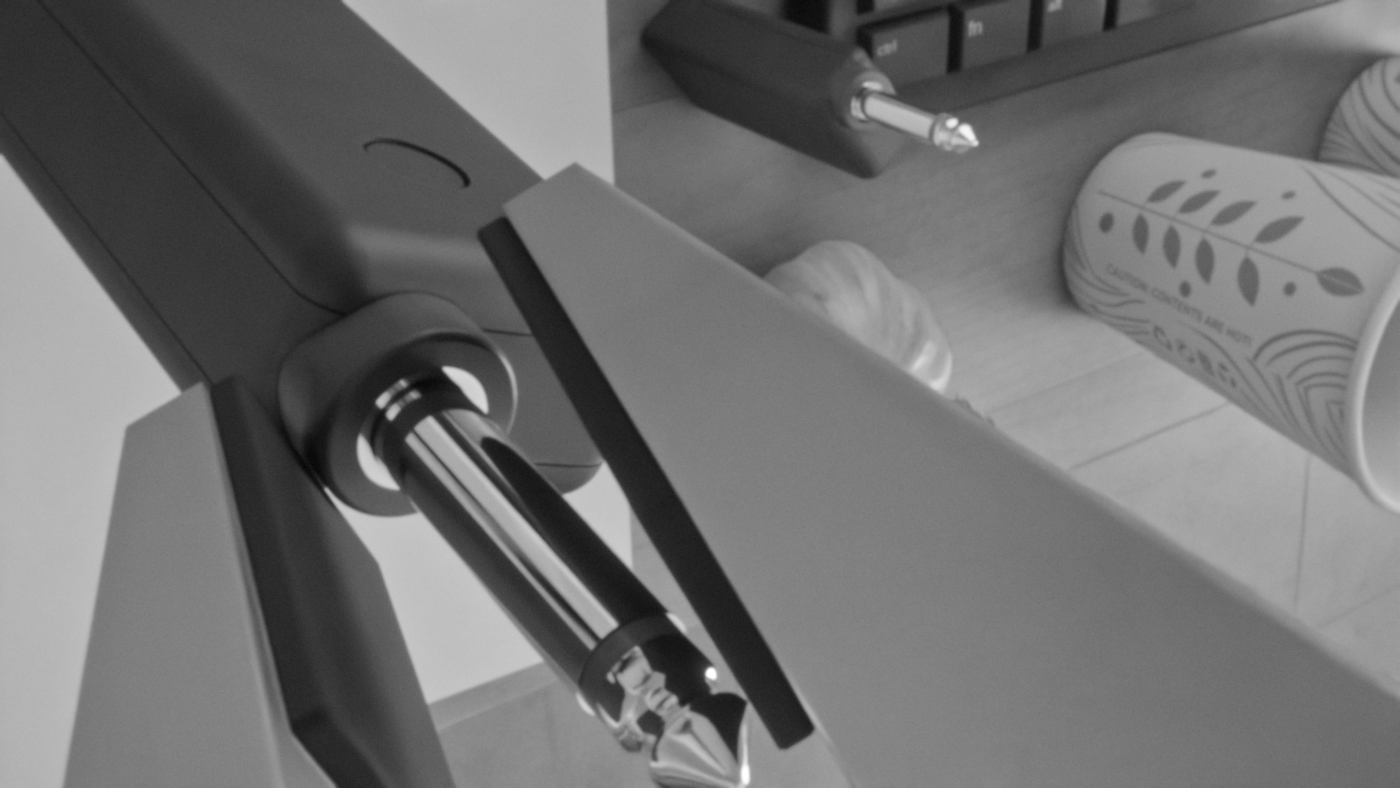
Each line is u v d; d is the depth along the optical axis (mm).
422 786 92
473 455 107
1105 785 60
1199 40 526
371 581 112
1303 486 1942
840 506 76
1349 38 581
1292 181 495
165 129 124
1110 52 507
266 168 118
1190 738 60
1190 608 64
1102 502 70
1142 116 543
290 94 129
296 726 84
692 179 464
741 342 89
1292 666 60
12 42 142
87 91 133
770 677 91
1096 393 573
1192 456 1826
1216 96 557
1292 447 1909
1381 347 530
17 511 377
